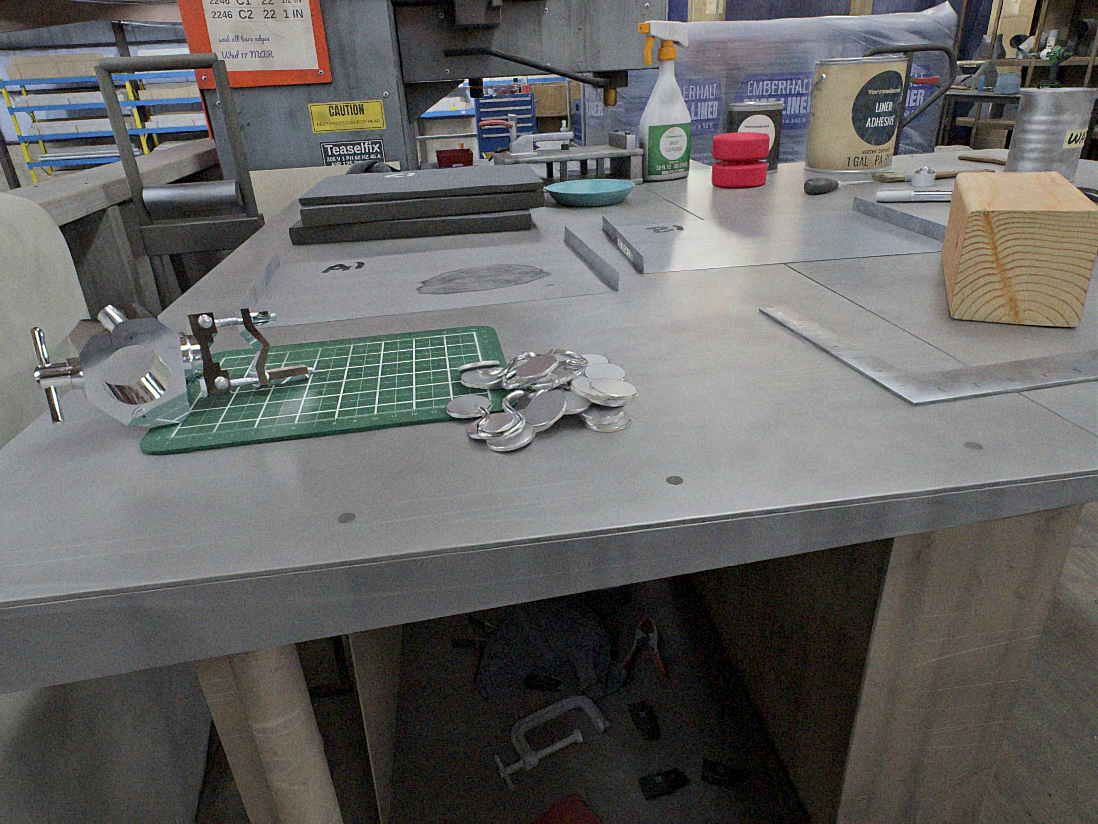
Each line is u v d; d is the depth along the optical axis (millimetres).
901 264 735
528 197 982
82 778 868
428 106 1824
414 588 340
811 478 371
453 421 452
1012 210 529
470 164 2107
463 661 1389
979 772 659
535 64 1692
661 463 392
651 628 1434
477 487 379
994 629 578
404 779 1161
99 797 898
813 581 986
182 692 1207
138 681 1011
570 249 865
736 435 417
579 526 342
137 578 322
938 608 558
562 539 340
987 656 591
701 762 1163
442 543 335
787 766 1147
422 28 1669
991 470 369
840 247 808
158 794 1048
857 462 383
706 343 556
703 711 1254
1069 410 426
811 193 1119
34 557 341
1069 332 540
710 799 1104
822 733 1007
